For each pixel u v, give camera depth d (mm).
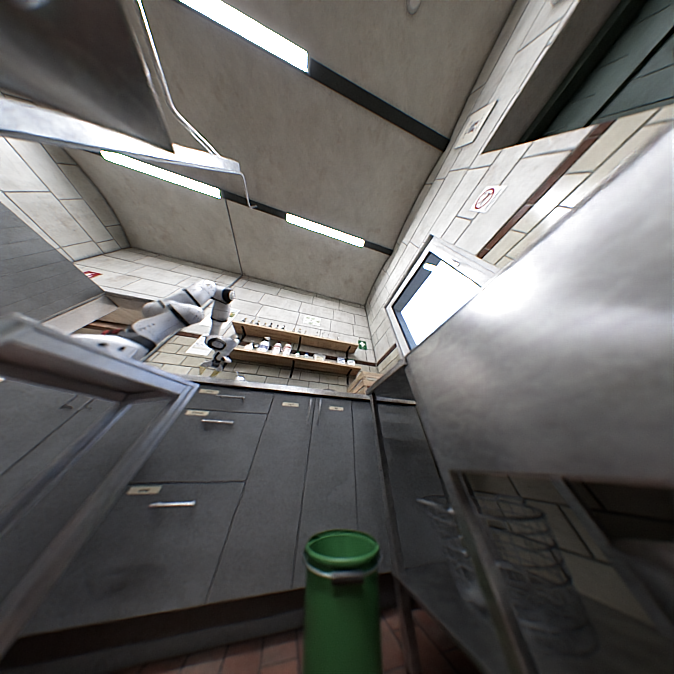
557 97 954
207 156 1120
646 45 719
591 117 842
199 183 1801
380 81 1367
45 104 398
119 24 320
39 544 486
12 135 476
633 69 741
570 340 255
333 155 1732
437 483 923
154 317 642
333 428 966
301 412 977
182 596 494
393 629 543
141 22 948
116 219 2183
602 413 216
